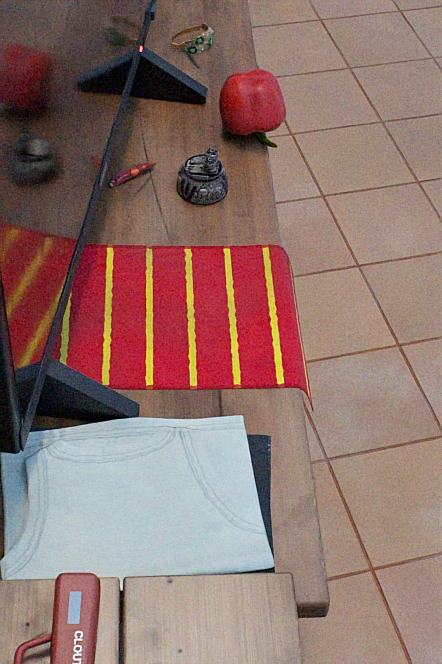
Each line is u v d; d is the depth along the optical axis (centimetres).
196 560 93.8
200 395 108.3
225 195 128.6
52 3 86.1
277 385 109.4
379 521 165.8
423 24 259.6
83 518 96.7
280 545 97.3
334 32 255.5
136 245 122.1
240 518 97.5
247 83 131.4
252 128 132.2
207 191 126.2
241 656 75.0
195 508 97.9
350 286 199.3
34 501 97.8
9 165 78.9
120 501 98.1
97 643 75.2
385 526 165.2
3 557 93.8
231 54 148.5
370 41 253.7
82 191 108.0
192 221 125.5
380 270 202.5
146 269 119.7
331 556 161.3
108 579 78.5
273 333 114.1
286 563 96.1
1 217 78.4
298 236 207.7
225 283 118.8
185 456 101.7
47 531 95.6
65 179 99.2
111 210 126.1
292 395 108.9
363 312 195.1
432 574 160.1
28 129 83.2
